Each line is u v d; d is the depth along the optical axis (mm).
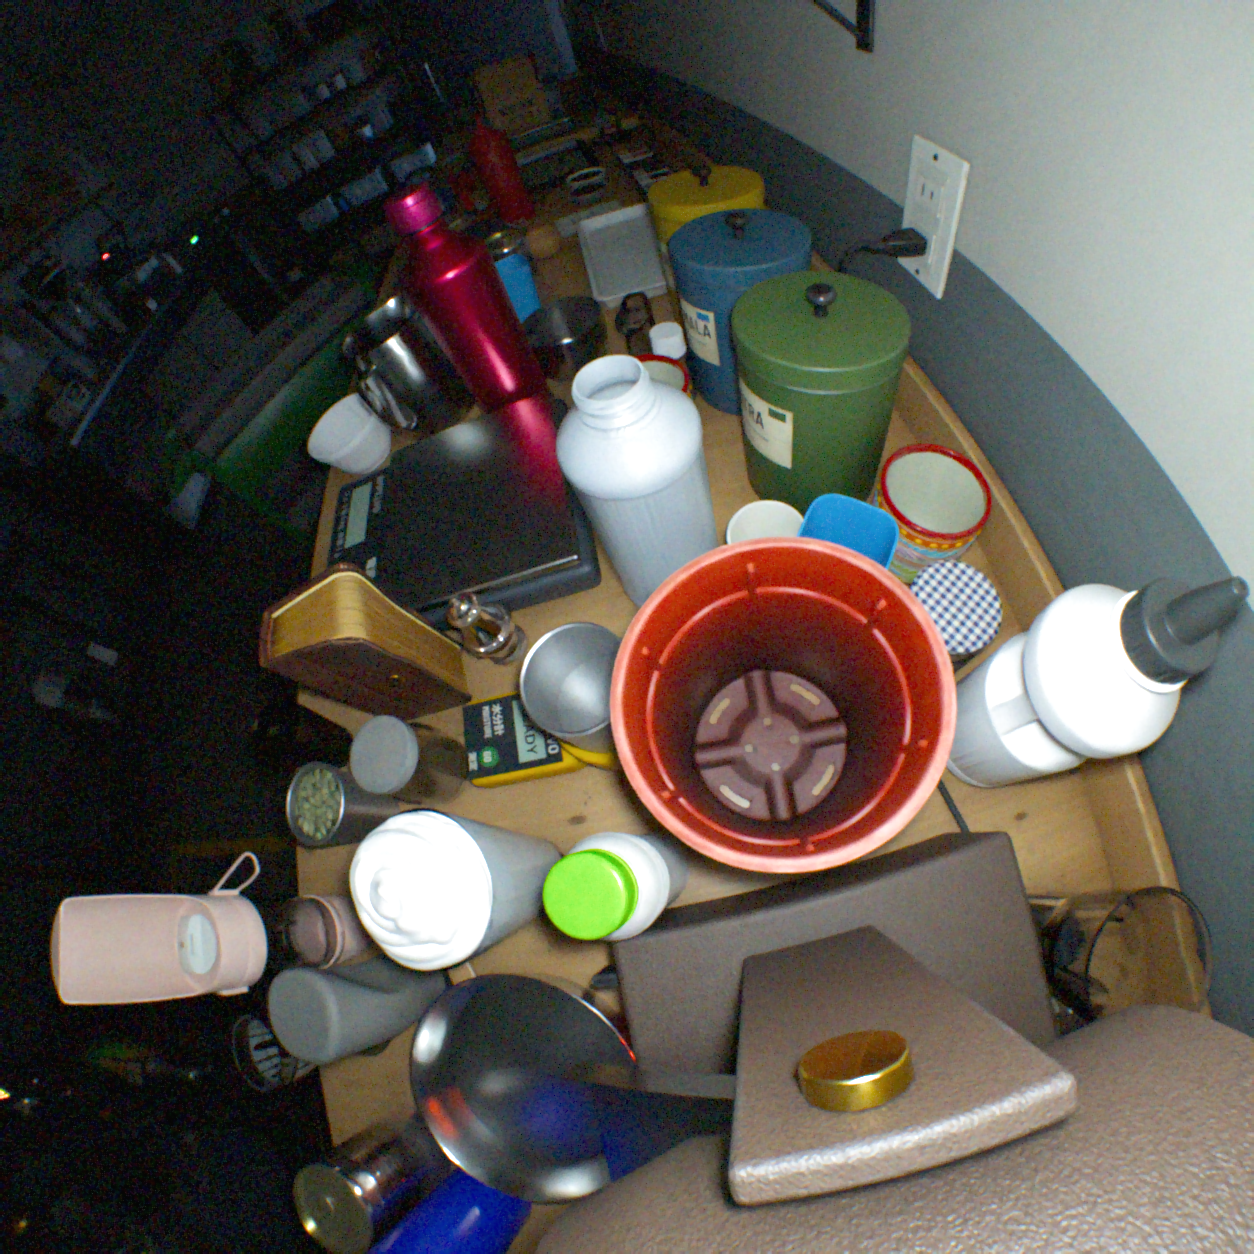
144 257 1984
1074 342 217
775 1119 75
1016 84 158
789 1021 128
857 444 339
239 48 1476
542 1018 315
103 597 1874
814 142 391
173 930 239
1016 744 230
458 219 946
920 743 214
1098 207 157
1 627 1047
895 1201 56
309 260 2870
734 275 347
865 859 318
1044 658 186
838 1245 51
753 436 383
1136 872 230
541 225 822
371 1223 181
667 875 243
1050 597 301
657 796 221
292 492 1542
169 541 2046
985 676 252
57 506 1577
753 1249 55
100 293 1854
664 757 276
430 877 211
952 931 204
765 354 293
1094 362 208
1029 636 205
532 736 378
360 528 505
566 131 1075
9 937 1003
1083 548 269
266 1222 396
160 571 2205
